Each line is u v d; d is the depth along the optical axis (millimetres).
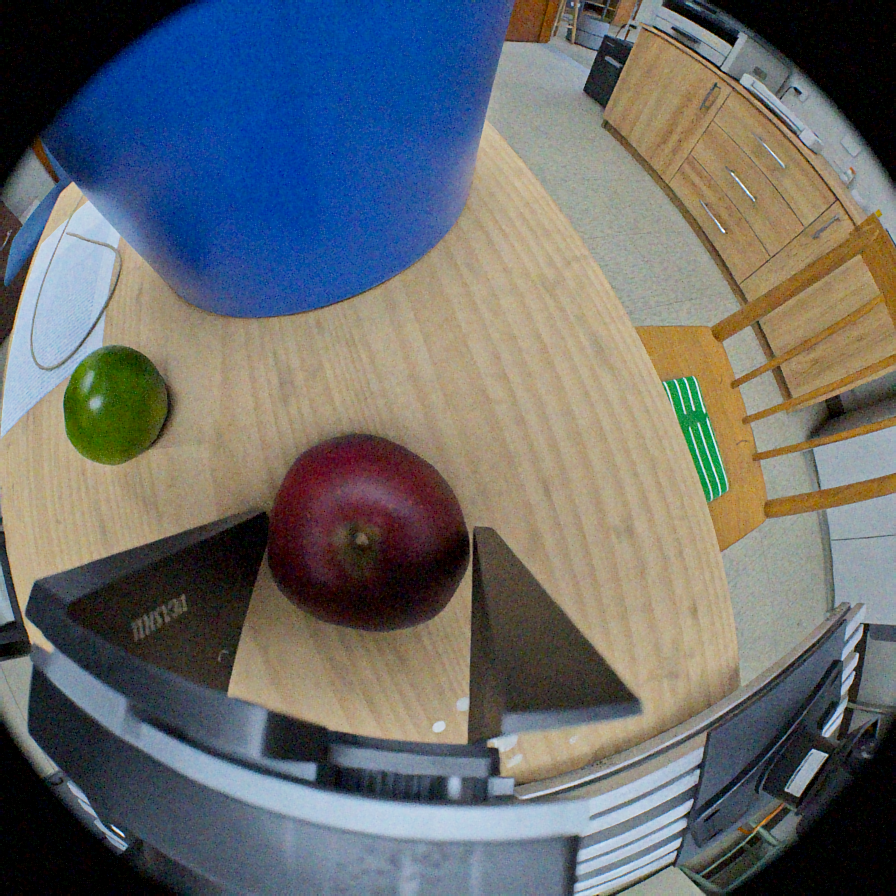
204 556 94
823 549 1010
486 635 68
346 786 57
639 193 1209
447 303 230
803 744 118
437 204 185
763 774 129
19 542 171
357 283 207
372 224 164
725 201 933
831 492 384
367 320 224
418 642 195
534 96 1312
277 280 176
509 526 210
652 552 213
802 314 842
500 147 264
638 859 132
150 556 74
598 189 1186
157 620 69
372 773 60
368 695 188
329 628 193
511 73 1362
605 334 235
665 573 211
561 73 1421
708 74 561
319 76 71
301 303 204
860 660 866
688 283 1137
